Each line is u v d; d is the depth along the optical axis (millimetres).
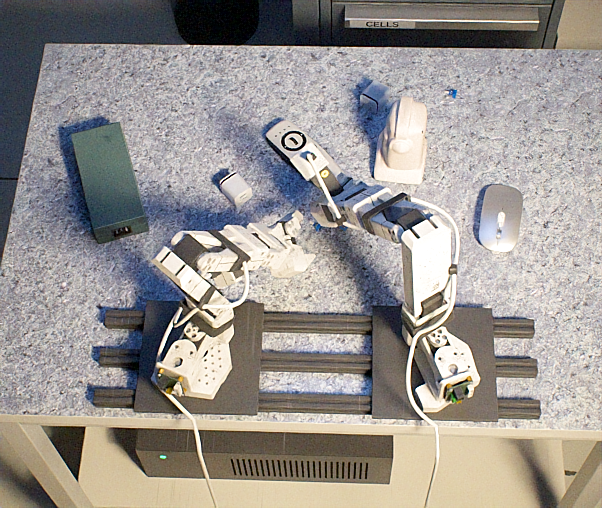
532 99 1639
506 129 1613
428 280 1256
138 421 1416
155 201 1569
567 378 1413
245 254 1261
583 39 2409
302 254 1410
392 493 1920
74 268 1518
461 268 1499
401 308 1338
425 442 1965
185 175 1590
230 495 1927
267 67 1686
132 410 1410
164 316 1447
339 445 1815
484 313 1434
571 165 1578
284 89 1663
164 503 1924
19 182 1593
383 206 1284
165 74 1685
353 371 1419
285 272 1386
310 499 1919
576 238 1517
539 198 1551
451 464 1943
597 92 1642
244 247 1280
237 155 1605
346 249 1520
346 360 1417
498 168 1579
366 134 1616
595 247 1509
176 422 1413
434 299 1293
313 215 1436
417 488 1923
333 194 1399
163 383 1319
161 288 1498
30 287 1505
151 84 1676
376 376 1395
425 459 1949
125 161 1554
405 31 2075
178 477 1941
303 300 1482
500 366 1404
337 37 2099
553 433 1391
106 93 1670
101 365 1435
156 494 1932
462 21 1994
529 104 1634
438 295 1295
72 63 1702
